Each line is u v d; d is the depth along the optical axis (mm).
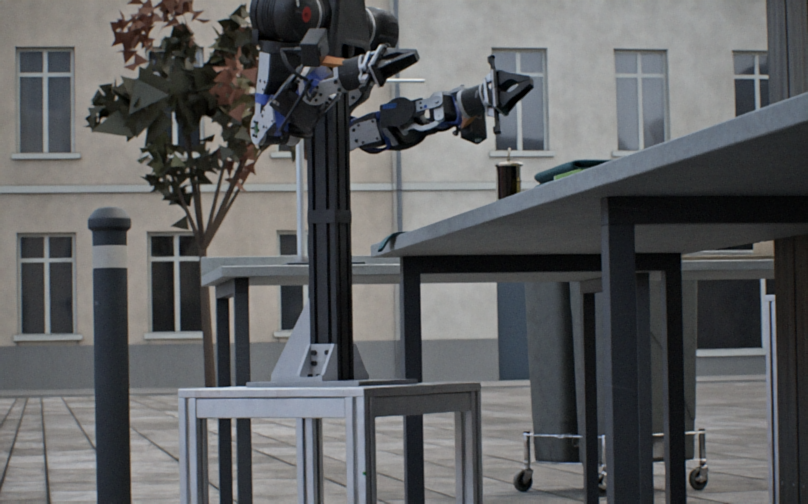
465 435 4145
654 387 7858
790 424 4284
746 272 6232
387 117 4209
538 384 8089
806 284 4189
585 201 3155
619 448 3049
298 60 3966
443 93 4211
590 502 6636
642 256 4872
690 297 7967
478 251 4634
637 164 2691
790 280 4279
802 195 3109
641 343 6060
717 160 2507
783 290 4320
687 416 7947
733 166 2594
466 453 4134
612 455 3049
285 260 6569
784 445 4320
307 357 4046
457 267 4796
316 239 4078
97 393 5765
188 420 3974
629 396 3055
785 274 4308
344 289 4069
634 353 3060
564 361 7992
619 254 3063
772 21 4362
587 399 6650
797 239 4236
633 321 3062
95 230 5781
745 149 2374
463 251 4621
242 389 3908
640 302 6066
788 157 2482
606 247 3071
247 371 5864
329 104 3849
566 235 4065
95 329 5777
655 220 3075
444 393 4060
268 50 3957
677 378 4872
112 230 5772
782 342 4329
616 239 3063
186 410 3974
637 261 4869
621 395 3053
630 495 3048
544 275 6151
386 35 4203
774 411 5766
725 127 2344
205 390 3948
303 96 3786
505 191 3927
